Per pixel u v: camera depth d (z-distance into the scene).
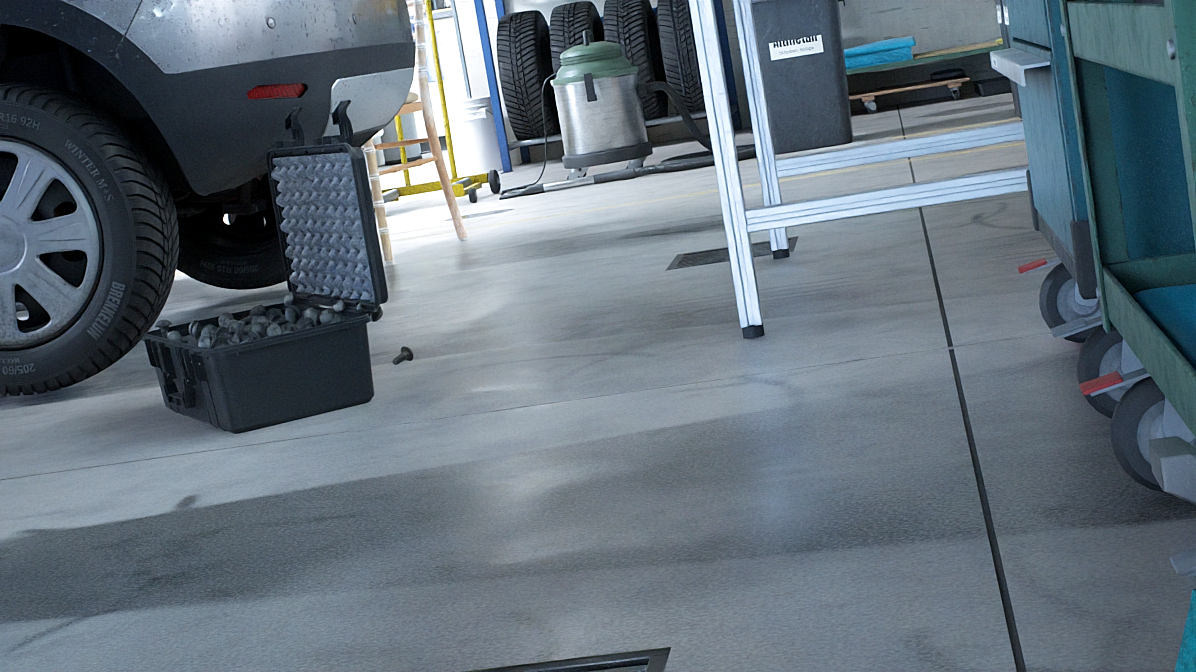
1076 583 1.785
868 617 1.789
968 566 1.893
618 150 7.902
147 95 4.013
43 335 4.097
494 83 9.503
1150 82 2.227
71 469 3.276
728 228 3.422
